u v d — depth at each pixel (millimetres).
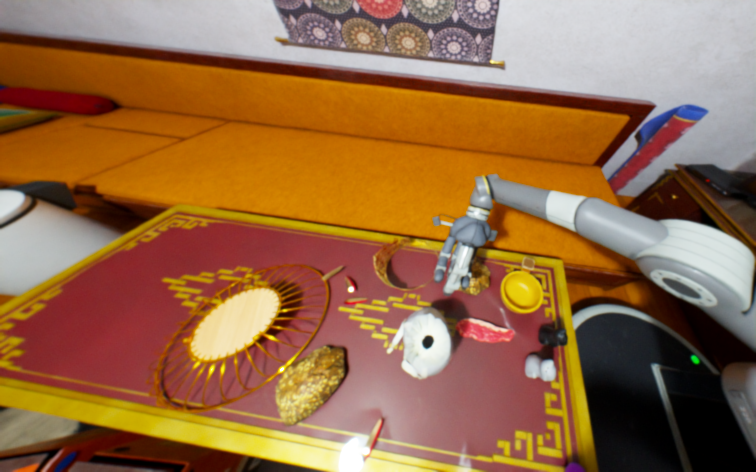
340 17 1007
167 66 1244
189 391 401
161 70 1269
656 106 1073
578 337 787
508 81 1162
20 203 758
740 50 928
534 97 1114
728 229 934
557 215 386
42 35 1234
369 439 402
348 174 1176
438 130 1344
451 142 1408
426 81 1128
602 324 826
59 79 1432
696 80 1039
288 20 1045
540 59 1058
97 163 1100
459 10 929
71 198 896
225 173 1112
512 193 481
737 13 840
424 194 1099
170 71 1266
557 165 1399
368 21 1004
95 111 1438
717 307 248
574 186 1242
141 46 1208
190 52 1187
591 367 723
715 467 521
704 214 1099
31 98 1359
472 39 1005
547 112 1153
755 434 332
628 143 1367
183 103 1453
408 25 994
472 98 1162
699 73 1015
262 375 437
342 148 1365
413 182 1164
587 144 1281
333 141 1422
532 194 446
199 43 1226
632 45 964
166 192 988
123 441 532
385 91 1183
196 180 1058
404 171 1232
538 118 1187
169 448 488
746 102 1086
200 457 468
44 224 793
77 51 1273
